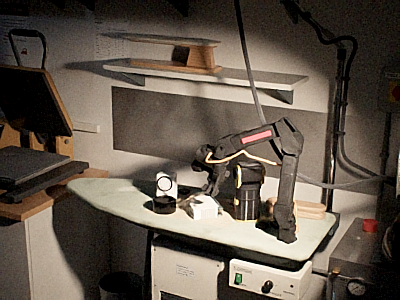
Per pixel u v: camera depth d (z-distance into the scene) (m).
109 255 3.333
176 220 2.366
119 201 2.538
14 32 2.887
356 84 2.506
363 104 2.515
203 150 2.226
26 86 2.849
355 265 2.067
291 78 2.515
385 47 2.417
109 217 3.279
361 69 2.481
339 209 2.682
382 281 2.038
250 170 2.297
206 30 2.741
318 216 2.388
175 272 2.461
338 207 2.682
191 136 2.917
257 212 2.364
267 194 2.820
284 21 2.571
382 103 2.404
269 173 2.784
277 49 2.617
